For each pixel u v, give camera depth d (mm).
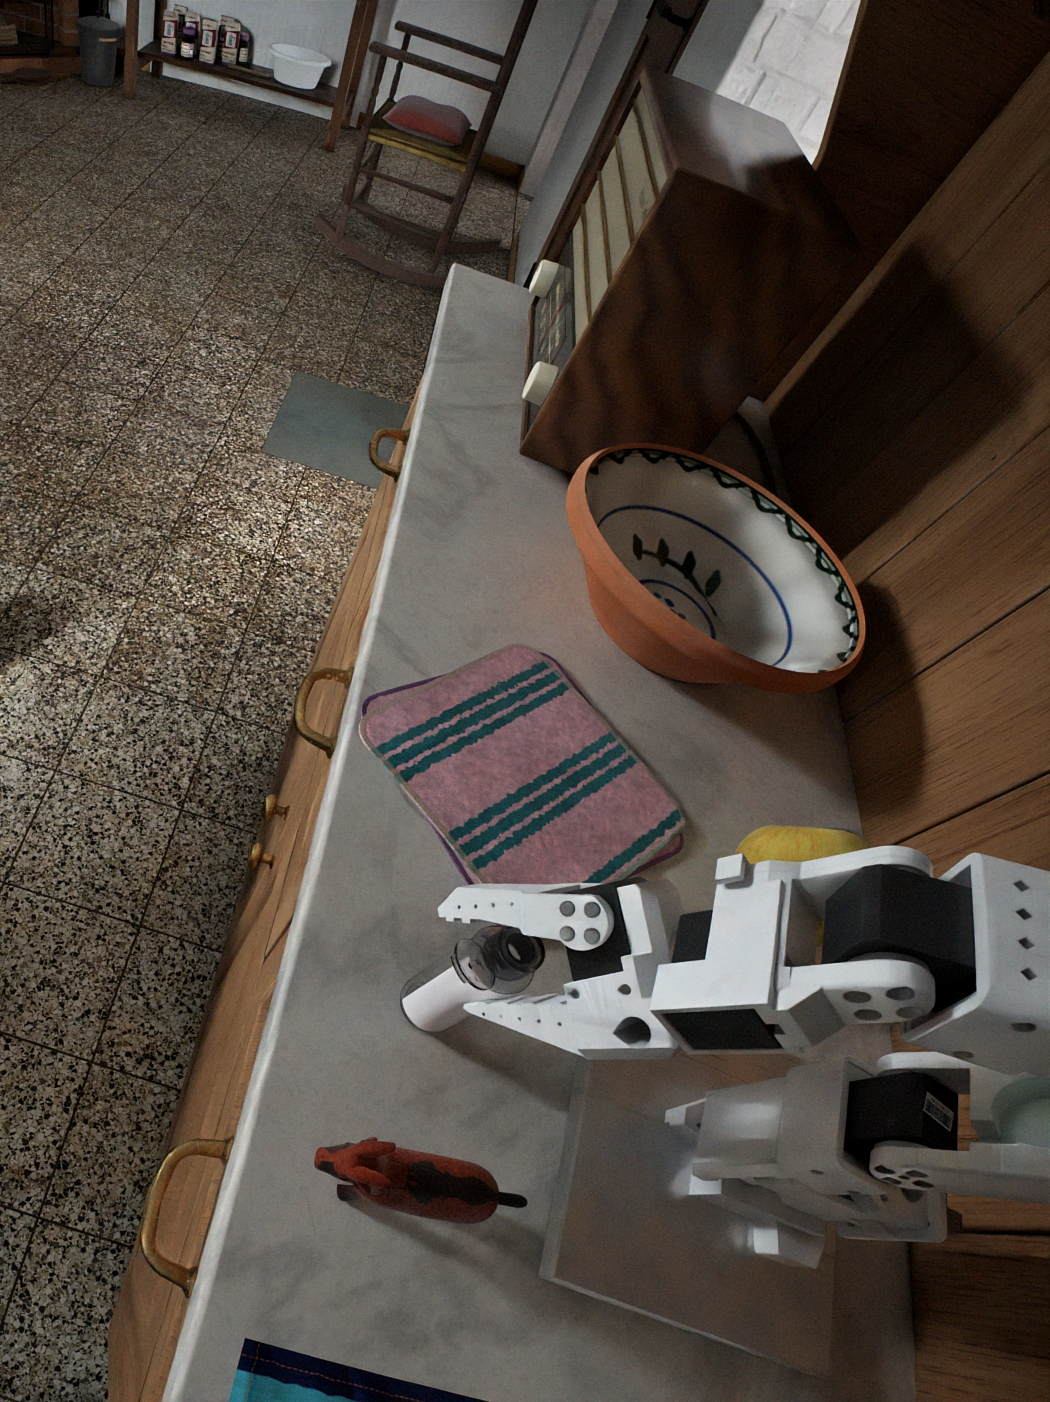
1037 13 292
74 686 1581
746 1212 332
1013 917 149
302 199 2821
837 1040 403
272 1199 329
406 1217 333
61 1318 1116
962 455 447
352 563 1088
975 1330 309
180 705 1598
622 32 1908
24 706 1544
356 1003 370
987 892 154
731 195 374
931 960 156
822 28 959
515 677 471
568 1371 314
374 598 501
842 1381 326
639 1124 351
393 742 433
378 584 503
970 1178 203
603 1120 350
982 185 462
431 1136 349
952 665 426
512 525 545
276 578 1797
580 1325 323
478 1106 358
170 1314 474
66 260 2342
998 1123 210
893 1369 331
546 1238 334
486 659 474
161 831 1470
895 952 160
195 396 2079
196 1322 306
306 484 1971
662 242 408
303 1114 345
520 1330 319
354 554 1103
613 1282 320
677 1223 334
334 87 3140
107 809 1473
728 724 493
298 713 593
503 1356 314
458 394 615
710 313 434
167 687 1613
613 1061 363
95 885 1406
